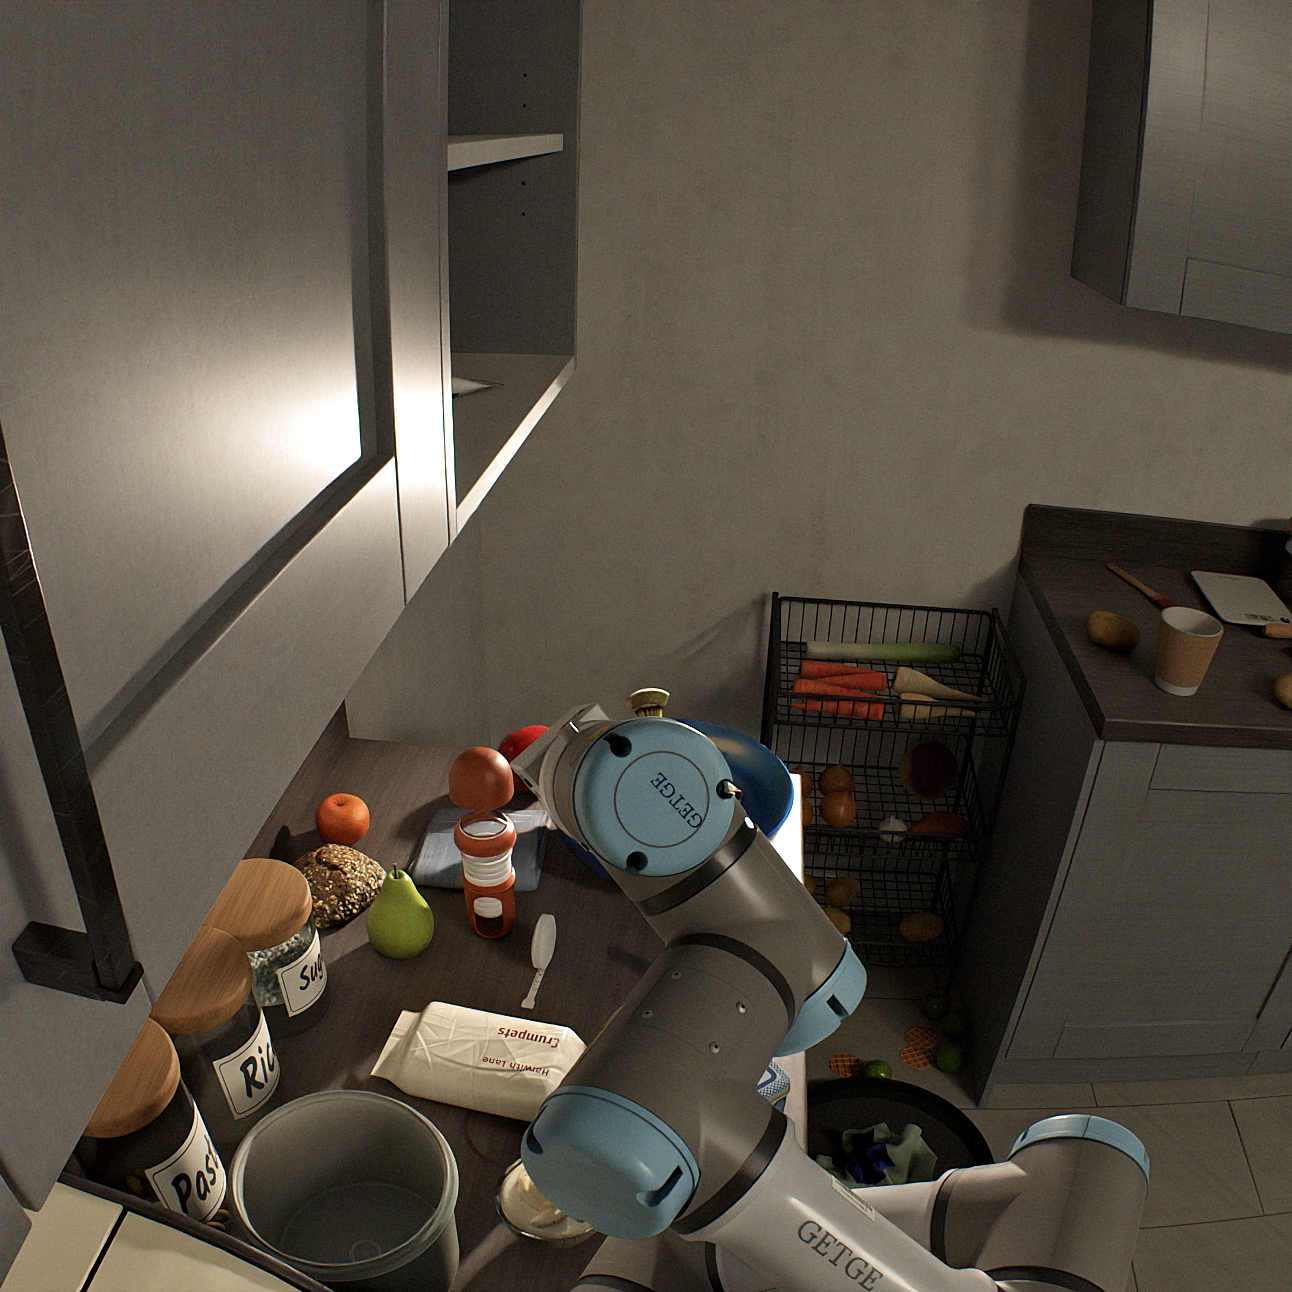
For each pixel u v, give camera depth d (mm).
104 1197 548
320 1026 930
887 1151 1708
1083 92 1609
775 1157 356
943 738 2220
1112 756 1516
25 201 238
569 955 1039
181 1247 535
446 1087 837
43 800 262
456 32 953
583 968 1023
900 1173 1722
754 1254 355
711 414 1951
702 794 417
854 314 1841
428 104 538
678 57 1658
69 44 239
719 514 2039
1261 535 1924
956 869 2362
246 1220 623
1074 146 1656
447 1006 904
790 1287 355
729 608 2127
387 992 977
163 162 306
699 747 419
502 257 1061
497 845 990
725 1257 514
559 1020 960
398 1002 967
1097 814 1566
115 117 272
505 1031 879
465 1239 739
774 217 1775
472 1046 861
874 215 1756
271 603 416
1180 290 1456
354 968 1003
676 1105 351
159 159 303
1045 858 1693
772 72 1657
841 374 1894
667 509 2044
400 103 494
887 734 2227
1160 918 1666
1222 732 1458
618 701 2247
